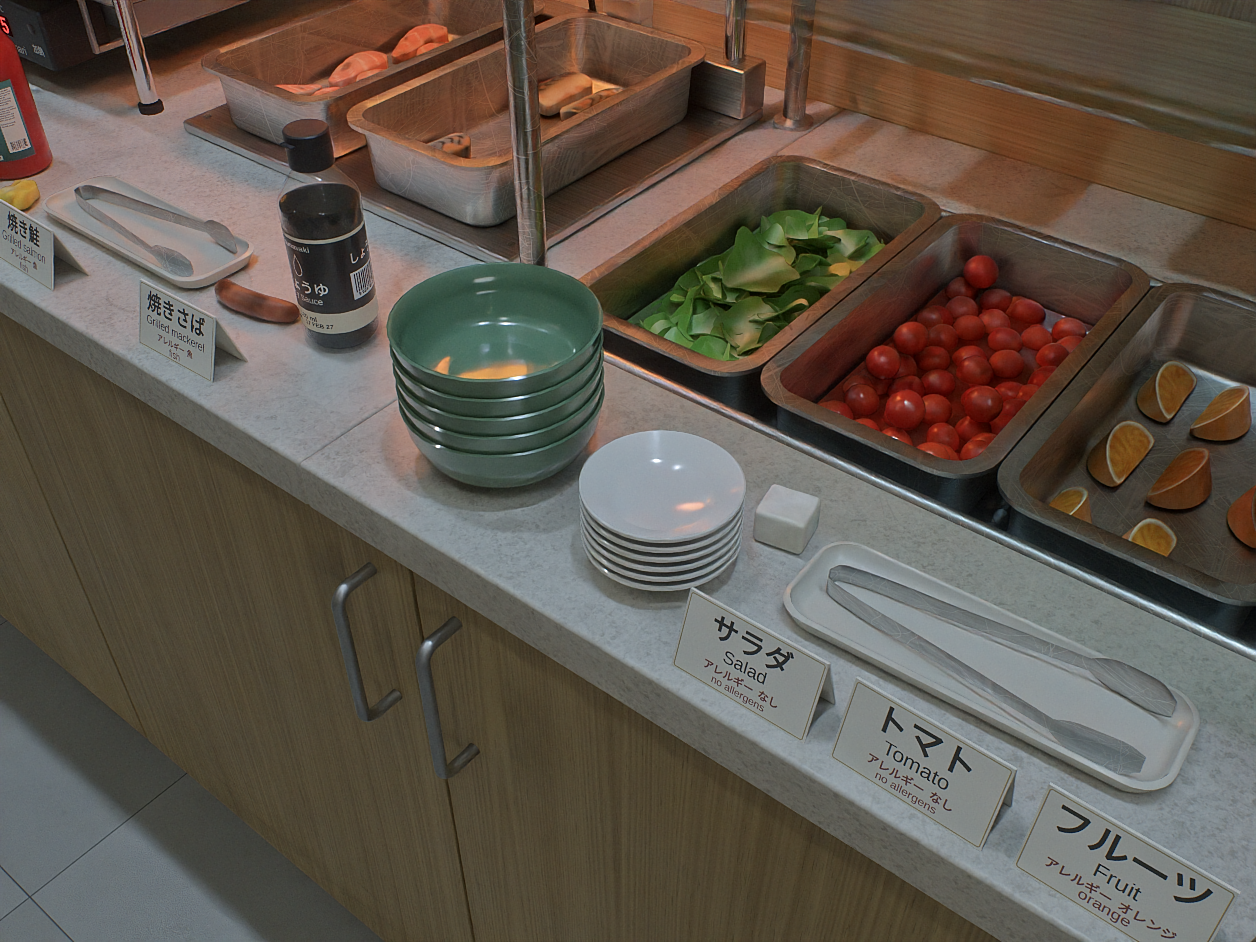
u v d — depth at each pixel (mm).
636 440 727
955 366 945
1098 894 546
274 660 1093
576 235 1024
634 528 674
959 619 674
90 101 1237
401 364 719
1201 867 569
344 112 1084
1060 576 715
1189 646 673
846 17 1159
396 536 763
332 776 1159
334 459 800
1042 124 1091
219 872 1525
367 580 878
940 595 692
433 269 983
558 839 902
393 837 1139
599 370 745
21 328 1061
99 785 1625
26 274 979
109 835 1566
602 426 825
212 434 862
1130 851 532
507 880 1011
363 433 821
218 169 1120
